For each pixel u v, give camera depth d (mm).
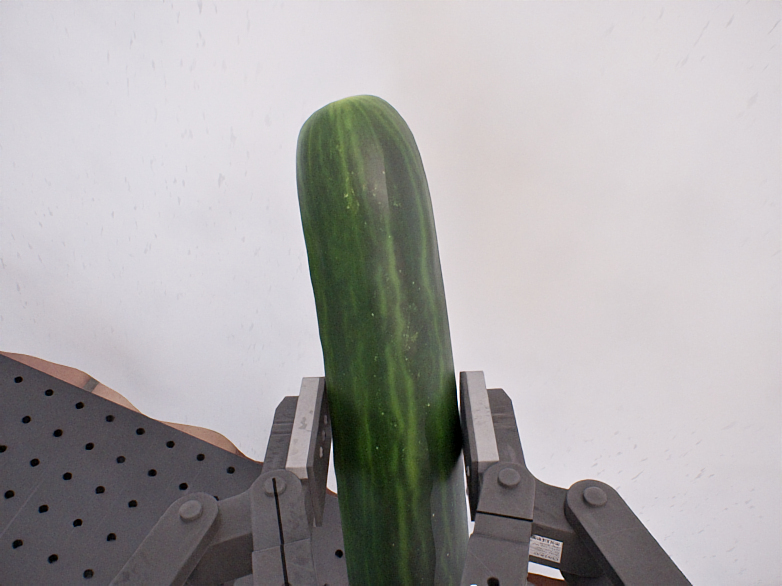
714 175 274
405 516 180
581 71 254
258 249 379
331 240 168
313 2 272
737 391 337
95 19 306
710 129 262
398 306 168
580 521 146
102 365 516
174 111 319
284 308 396
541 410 403
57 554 450
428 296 172
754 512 408
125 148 352
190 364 470
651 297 321
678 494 417
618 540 141
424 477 178
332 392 186
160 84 311
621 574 135
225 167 338
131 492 488
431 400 176
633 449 388
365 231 162
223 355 460
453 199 314
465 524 196
